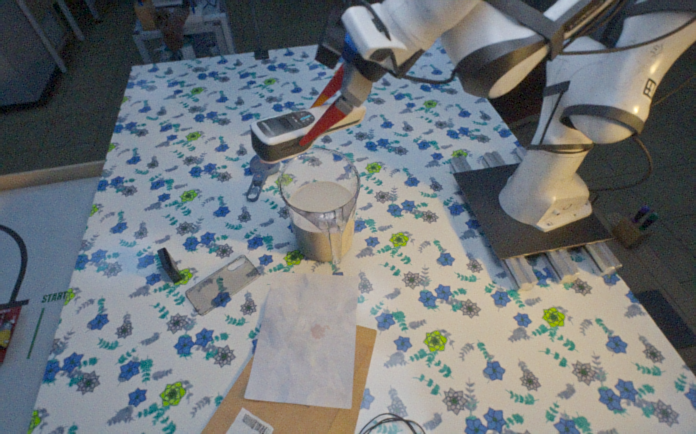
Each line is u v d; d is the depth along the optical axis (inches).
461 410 28.50
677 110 96.63
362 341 31.79
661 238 72.29
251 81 57.24
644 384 29.35
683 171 83.18
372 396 29.25
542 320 32.75
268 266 36.79
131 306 34.46
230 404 28.91
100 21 135.53
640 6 23.90
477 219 37.61
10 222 50.58
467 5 18.10
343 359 30.73
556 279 34.82
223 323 33.24
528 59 19.41
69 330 33.16
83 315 34.02
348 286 35.20
